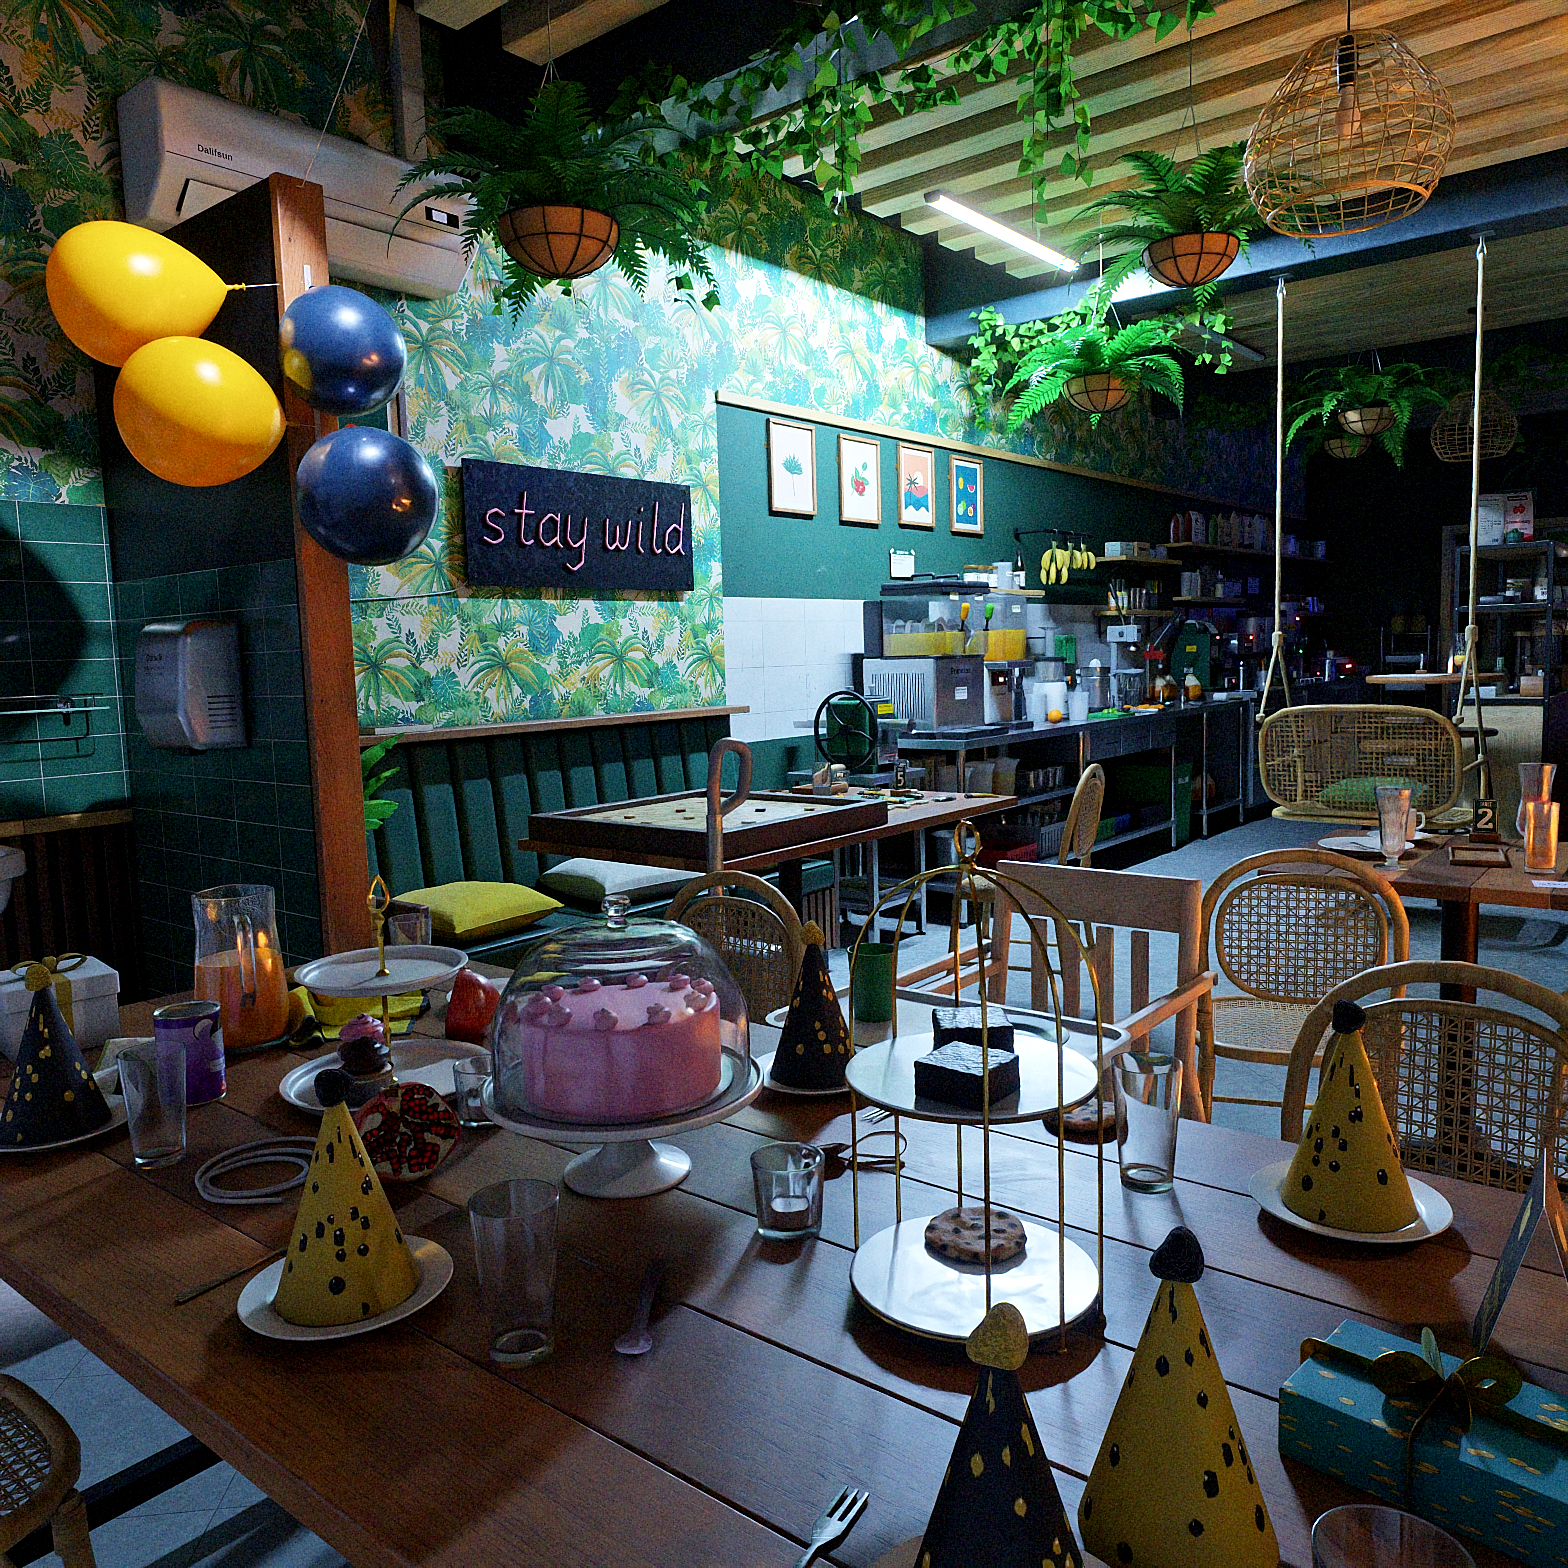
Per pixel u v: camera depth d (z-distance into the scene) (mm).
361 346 2430
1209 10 2762
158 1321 978
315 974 1494
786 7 3115
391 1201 1184
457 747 4030
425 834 3915
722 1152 1275
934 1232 1025
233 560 2853
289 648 2719
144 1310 996
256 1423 842
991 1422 591
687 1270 1033
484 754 4109
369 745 3698
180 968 3227
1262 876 2331
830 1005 1443
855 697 5095
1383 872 2662
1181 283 3511
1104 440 7881
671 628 4917
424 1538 727
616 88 3514
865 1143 1288
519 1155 1283
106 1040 1623
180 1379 897
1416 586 10620
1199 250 3399
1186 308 5692
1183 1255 682
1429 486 10480
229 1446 843
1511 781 6623
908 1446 797
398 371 2519
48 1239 1126
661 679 4886
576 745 4416
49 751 3154
